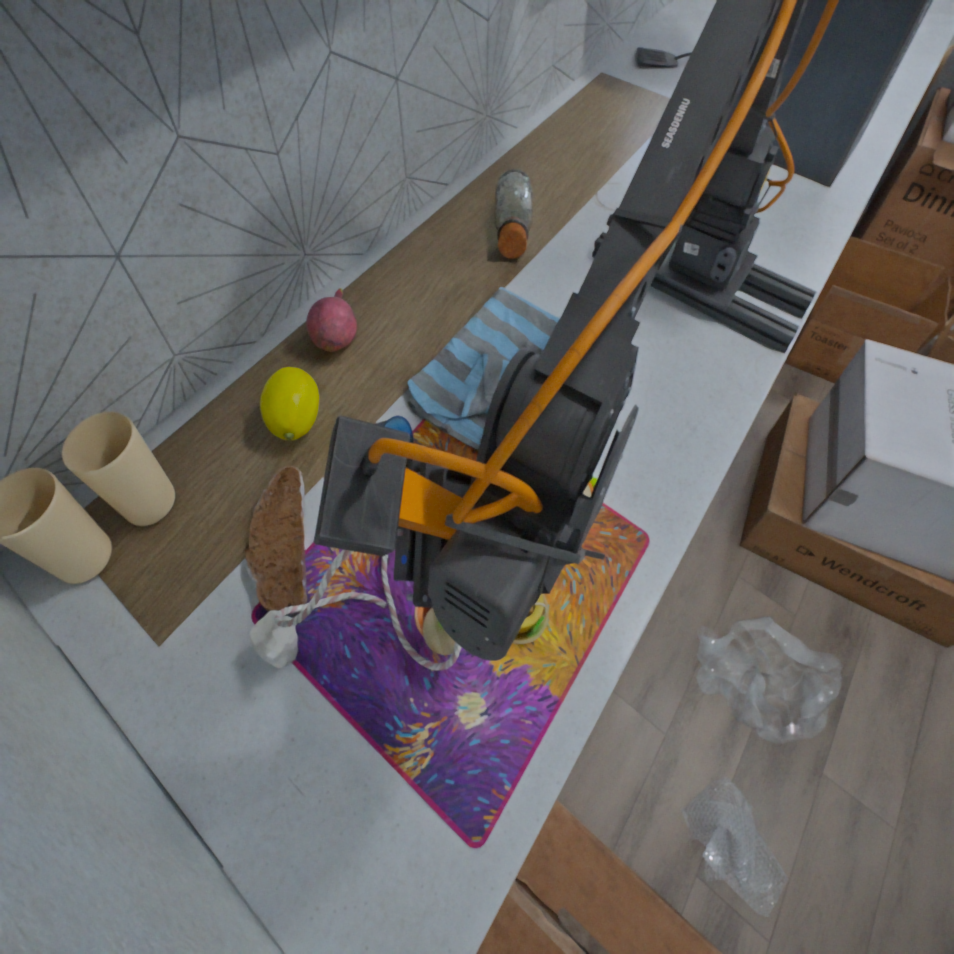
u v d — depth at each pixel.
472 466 0.272
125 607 0.618
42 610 0.617
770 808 1.325
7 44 0.461
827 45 0.924
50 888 0.281
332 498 0.307
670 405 0.771
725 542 1.687
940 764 1.375
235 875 0.493
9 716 0.388
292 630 0.562
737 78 0.326
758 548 1.643
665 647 1.523
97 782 0.424
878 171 1.073
